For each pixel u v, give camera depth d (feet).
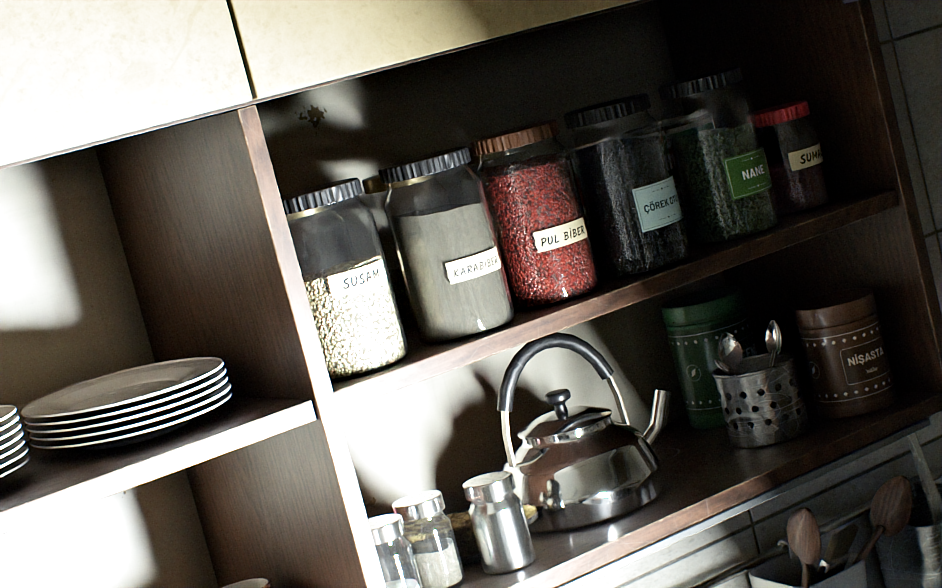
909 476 7.888
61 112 4.829
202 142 5.386
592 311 5.801
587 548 5.802
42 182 5.912
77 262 5.965
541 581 5.670
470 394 6.729
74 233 5.963
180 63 5.009
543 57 6.943
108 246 6.021
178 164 5.552
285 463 5.531
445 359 5.515
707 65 7.104
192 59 5.027
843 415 6.575
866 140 6.555
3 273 5.836
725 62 7.020
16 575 5.828
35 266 5.891
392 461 6.550
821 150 6.745
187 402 5.471
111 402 5.405
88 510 5.958
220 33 5.073
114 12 4.914
